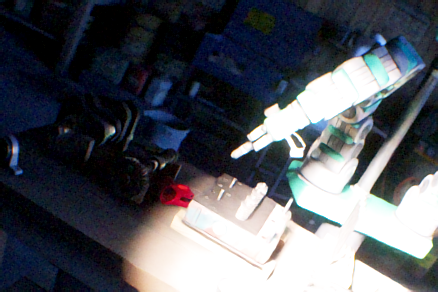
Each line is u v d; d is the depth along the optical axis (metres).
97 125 1.039
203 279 0.954
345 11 3.969
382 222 1.690
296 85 3.745
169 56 3.943
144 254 0.922
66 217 0.888
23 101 3.128
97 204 0.981
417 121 4.235
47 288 1.425
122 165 1.006
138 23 3.867
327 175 1.581
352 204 1.651
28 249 1.959
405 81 1.270
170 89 4.120
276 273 1.123
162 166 1.153
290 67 4.153
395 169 4.059
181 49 3.922
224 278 0.950
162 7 4.224
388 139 1.722
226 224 1.009
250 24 4.073
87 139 1.032
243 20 4.069
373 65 0.994
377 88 0.998
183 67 4.044
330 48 4.125
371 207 1.743
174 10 4.217
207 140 3.914
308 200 1.594
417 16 3.863
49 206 0.887
